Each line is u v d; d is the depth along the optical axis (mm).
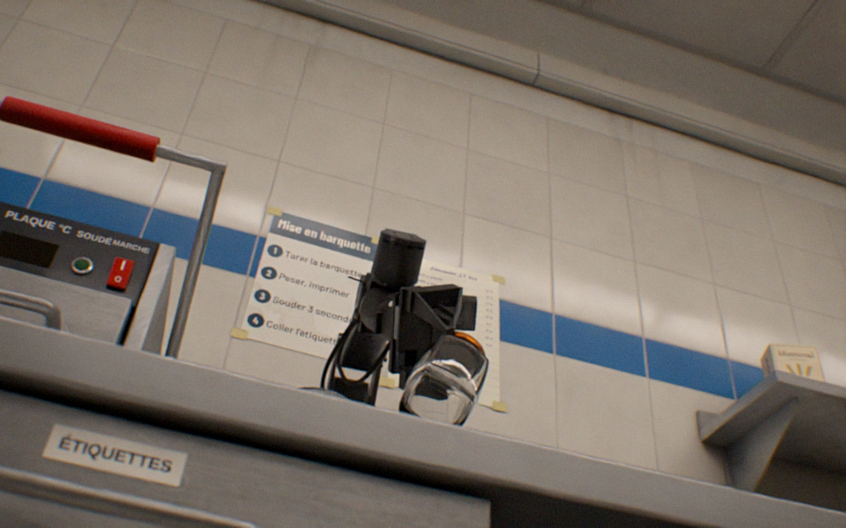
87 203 1496
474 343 903
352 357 1281
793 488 1576
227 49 1860
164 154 984
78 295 817
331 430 590
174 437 571
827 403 1440
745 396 1477
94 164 1554
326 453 593
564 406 1536
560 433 1496
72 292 817
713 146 2196
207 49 1840
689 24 2394
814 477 1608
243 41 1892
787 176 2216
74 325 796
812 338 1852
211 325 1420
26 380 554
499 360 1556
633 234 1885
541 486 612
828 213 2169
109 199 1516
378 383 1320
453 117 1947
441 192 1783
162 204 1545
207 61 1817
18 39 1691
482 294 1640
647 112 2145
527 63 2092
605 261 1804
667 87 2304
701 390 1659
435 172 1815
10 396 554
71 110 1618
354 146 1790
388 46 2040
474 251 1707
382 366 1339
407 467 598
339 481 588
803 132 2379
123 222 1494
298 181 1681
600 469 637
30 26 1723
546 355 1597
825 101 2531
